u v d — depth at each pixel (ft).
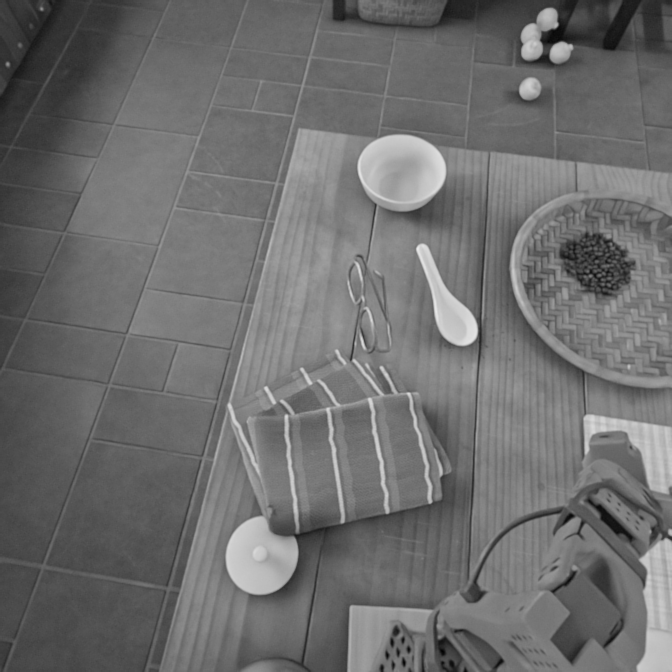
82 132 5.851
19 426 4.461
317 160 2.481
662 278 2.209
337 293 2.182
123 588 3.952
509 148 5.812
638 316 2.133
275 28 6.608
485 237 2.313
